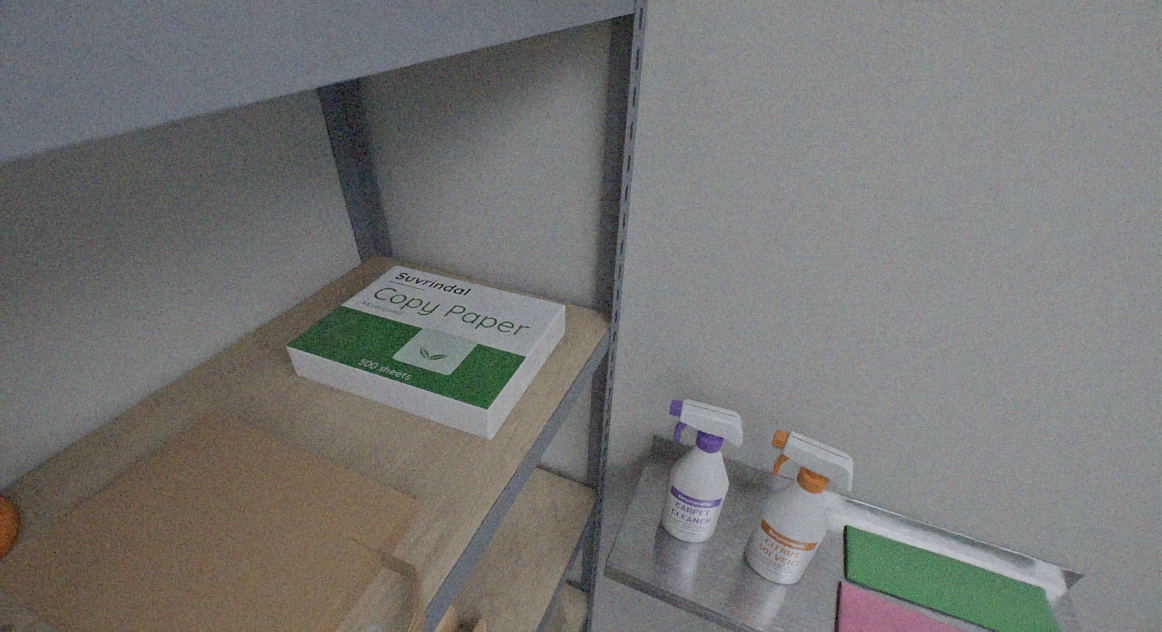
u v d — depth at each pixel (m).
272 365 0.655
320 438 0.558
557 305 0.691
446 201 0.806
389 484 0.511
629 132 0.581
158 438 0.554
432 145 0.758
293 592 0.398
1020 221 0.516
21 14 0.122
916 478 0.732
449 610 0.748
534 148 0.693
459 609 0.827
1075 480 0.639
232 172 0.639
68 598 0.391
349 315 0.663
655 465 0.891
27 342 0.496
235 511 0.455
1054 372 0.580
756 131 0.570
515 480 0.532
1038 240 0.519
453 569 0.444
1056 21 0.429
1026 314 0.560
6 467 0.504
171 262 0.599
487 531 0.495
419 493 0.504
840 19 0.487
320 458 0.505
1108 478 0.621
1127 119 0.444
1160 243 0.480
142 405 0.594
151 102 0.152
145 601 0.391
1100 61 0.431
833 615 0.690
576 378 0.648
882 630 0.666
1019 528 0.708
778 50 0.520
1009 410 0.625
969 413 0.647
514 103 0.669
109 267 0.543
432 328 0.644
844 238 0.594
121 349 0.574
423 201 0.825
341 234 0.829
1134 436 0.582
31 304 0.492
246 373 0.642
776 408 0.765
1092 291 0.524
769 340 0.707
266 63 0.181
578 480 1.070
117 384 0.579
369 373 0.575
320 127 0.740
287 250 0.742
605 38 0.581
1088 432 0.601
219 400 0.602
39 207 0.479
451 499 0.499
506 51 0.636
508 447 0.553
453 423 0.567
